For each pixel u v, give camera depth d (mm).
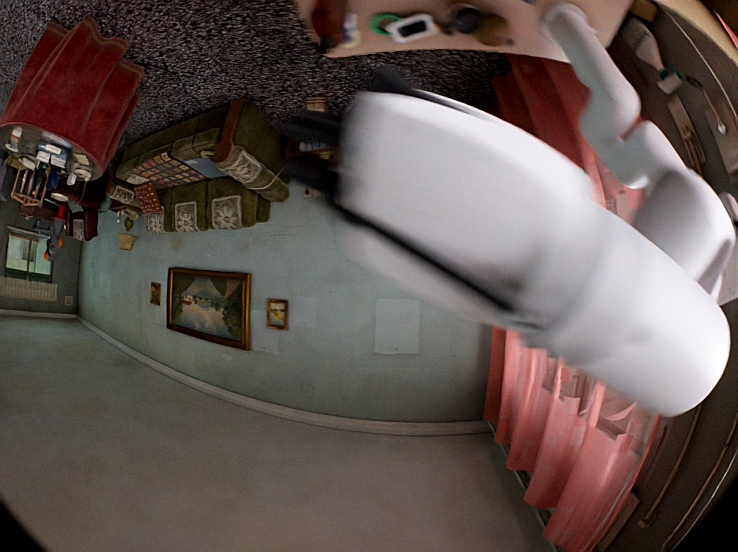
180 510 513
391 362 1843
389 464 1233
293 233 2220
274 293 2144
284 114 1886
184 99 1524
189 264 2408
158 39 914
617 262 61
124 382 1602
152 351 2323
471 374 1697
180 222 2115
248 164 1591
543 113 866
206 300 2265
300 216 2239
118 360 2031
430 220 104
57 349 1453
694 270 62
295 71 1421
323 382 1906
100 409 1002
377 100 98
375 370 1853
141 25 764
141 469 669
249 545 447
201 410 1639
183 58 1130
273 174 1932
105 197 3206
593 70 276
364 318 1957
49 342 1472
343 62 1360
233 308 2186
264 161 1823
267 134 1833
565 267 69
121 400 1281
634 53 328
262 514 680
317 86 1580
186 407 1609
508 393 1213
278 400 1938
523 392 972
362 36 502
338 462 1254
